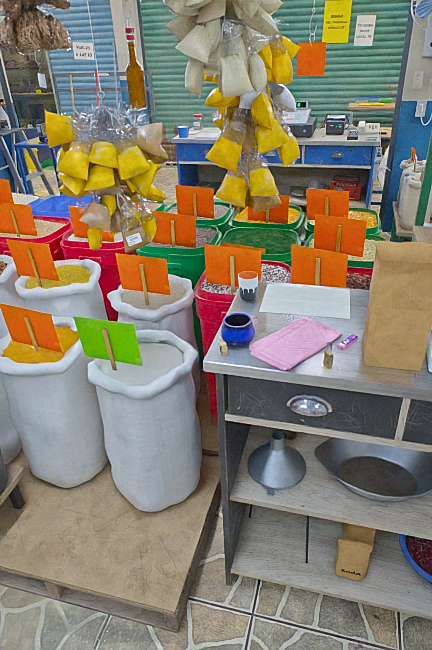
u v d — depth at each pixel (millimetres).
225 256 1650
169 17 5989
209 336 1812
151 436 1496
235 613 1523
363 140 3505
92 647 1452
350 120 5619
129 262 1771
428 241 2103
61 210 2909
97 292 1960
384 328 994
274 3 1179
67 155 7093
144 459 1526
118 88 6404
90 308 1936
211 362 1085
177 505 1738
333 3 5481
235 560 1574
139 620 1501
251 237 2291
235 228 2267
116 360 1479
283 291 1370
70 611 1547
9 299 2022
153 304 1855
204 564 1669
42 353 1578
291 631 1471
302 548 1602
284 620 1500
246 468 1476
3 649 1456
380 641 1439
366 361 1046
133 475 1585
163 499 1650
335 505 1349
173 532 1643
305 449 1535
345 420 1108
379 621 1487
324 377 1025
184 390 1508
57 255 2343
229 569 1549
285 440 1573
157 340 1657
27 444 1702
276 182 4337
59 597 1563
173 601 1440
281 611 1524
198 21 1120
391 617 1496
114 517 1702
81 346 1590
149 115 6665
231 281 1695
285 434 1568
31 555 1587
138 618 1506
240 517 1632
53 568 1545
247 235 2289
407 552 1487
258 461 1446
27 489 1823
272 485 1404
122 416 1452
